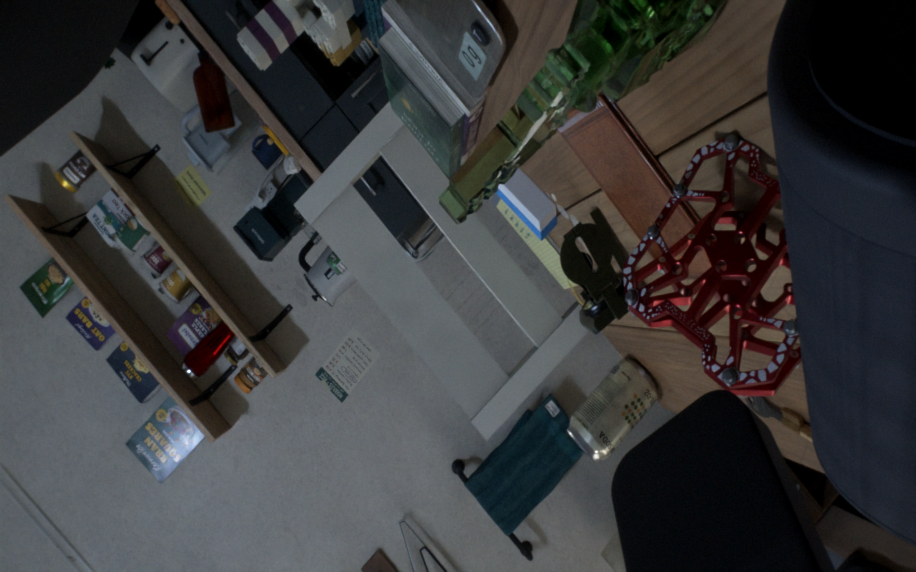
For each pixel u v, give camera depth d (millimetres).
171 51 1958
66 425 2264
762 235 353
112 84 2313
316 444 2354
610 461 2468
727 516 73
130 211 2218
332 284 2099
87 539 2261
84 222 2286
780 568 65
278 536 2330
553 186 628
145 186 2315
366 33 789
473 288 2431
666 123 373
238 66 1864
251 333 2243
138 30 2017
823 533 2220
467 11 455
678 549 76
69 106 2295
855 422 161
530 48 457
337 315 2375
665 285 328
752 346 311
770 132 302
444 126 627
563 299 2466
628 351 835
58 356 2268
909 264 107
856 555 2024
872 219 106
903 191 97
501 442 2426
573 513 2447
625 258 580
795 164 116
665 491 82
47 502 2250
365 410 2376
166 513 2291
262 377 2201
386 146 883
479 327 2429
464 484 2290
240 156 2354
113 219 2207
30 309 2262
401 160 887
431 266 2417
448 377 904
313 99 1885
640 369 815
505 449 2300
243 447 2326
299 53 1903
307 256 2369
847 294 126
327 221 887
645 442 89
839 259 121
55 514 2252
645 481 85
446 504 2398
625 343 819
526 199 667
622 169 451
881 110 104
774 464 73
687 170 336
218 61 1843
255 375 2181
